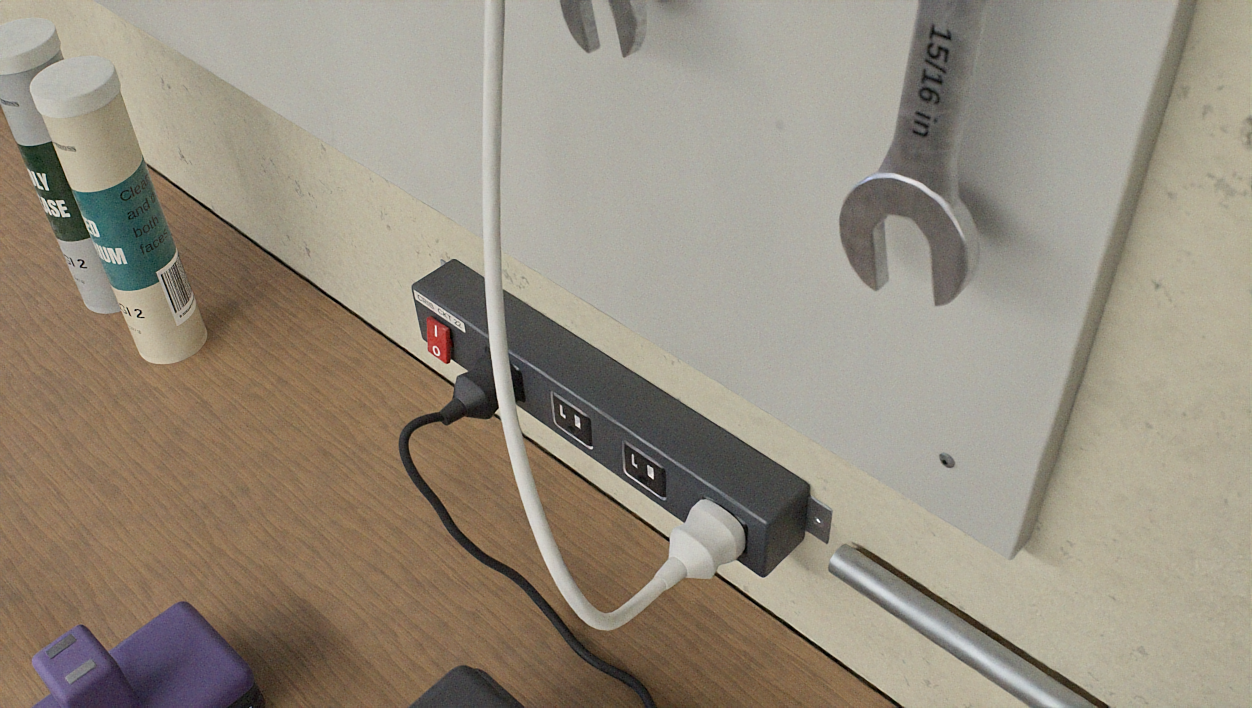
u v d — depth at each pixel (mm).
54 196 893
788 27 465
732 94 506
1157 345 446
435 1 624
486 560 728
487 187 552
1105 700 574
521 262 705
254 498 827
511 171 659
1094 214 413
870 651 698
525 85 607
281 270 1009
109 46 1050
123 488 836
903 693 697
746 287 568
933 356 504
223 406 893
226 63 847
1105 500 506
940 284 429
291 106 810
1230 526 466
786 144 499
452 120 674
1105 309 454
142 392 906
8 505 826
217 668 669
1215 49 372
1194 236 412
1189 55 379
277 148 910
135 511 821
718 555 639
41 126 852
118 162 810
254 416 884
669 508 694
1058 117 403
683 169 554
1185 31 371
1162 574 505
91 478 843
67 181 887
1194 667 520
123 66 1051
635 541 791
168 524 812
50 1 1101
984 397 496
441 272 788
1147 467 481
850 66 453
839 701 702
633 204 596
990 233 449
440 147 699
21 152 873
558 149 616
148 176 844
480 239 764
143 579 778
